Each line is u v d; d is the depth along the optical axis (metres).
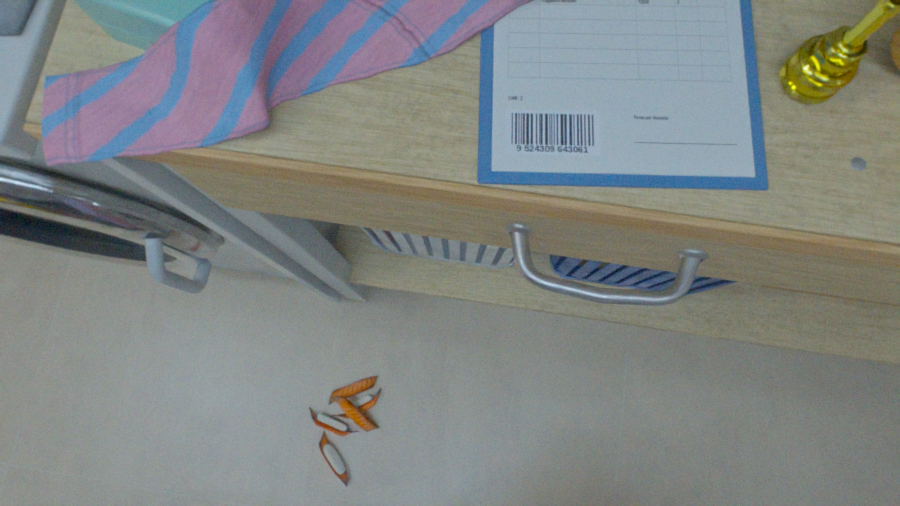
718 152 0.330
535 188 0.332
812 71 0.318
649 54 0.345
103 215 0.670
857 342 0.997
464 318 1.215
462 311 1.218
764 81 0.344
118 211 0.679
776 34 0.351
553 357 1.194
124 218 0.687
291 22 0.342
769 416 1.161
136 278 1.245
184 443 1.167
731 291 1.020
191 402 1.185
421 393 1.182
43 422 1.181
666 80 0.341
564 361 1.192
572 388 1.179
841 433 1.151
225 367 1.200
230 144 0.341
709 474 1.138
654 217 0.327
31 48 0.358
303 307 1.225
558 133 0.334
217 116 0.331
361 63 0.349
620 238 0.415
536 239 0.453
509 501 1.133
